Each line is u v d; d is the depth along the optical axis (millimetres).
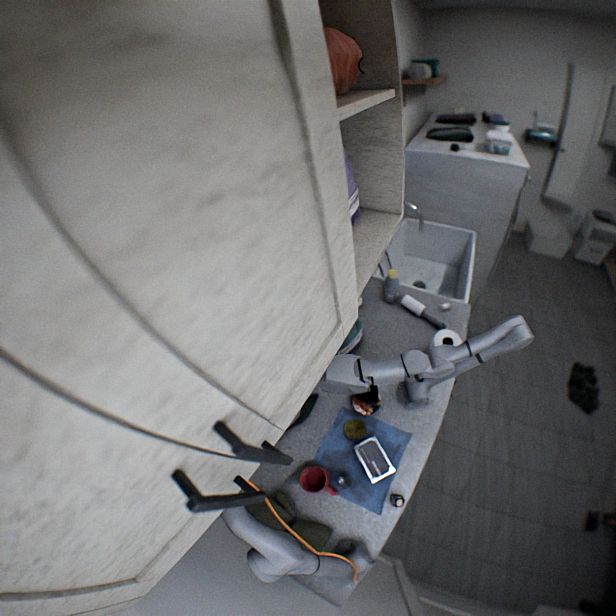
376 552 355
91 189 83
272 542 205
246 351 201
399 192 592
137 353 109
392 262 1476
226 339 178
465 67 1698
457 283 1403
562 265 1781
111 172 88
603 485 436
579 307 1396
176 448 140
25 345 60
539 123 1560
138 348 110
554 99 1333
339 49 307
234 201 155
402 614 230
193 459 157
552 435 850
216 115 126
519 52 1294
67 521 64
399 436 615
